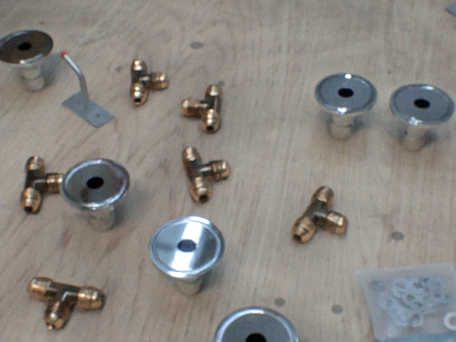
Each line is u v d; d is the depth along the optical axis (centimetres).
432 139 61.3
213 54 70.0
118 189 51.8
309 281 51.6
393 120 63.0
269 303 50.4
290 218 55.6
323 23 73.2
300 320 49.4
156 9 75.4
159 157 60.5
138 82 65.1
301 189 57.7
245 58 69.5
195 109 62.8
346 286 51.2
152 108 64.7
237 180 58.5
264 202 56.8
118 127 63.1
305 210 54.7
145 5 76.0
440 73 67.4
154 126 63.1
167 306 50.4
